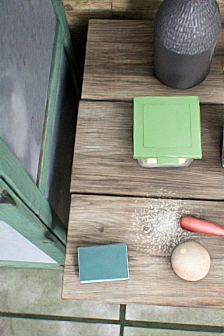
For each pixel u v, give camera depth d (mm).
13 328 1669
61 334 1655
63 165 1164
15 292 1710
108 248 859
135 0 1026
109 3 1054
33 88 828
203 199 914
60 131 1102
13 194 712
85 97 990
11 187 706
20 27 729
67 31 1077
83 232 897
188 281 858
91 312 1675
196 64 892
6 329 1669
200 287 854
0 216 798
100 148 951
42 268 1568
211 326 1642
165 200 910
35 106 849
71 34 1166
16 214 773
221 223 890
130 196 918
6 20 657
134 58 1015
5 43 658
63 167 1165
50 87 945
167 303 847
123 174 931
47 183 984
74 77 1226
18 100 737
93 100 993
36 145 870
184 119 864
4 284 1721
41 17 862
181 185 918
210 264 866
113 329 1652
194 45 835
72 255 883
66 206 1237
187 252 808
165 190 916
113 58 1018
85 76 1007
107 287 861
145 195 917
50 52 953
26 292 1708
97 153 948
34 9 809
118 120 969
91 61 1018
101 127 966
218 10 824
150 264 871
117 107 979
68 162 1236
